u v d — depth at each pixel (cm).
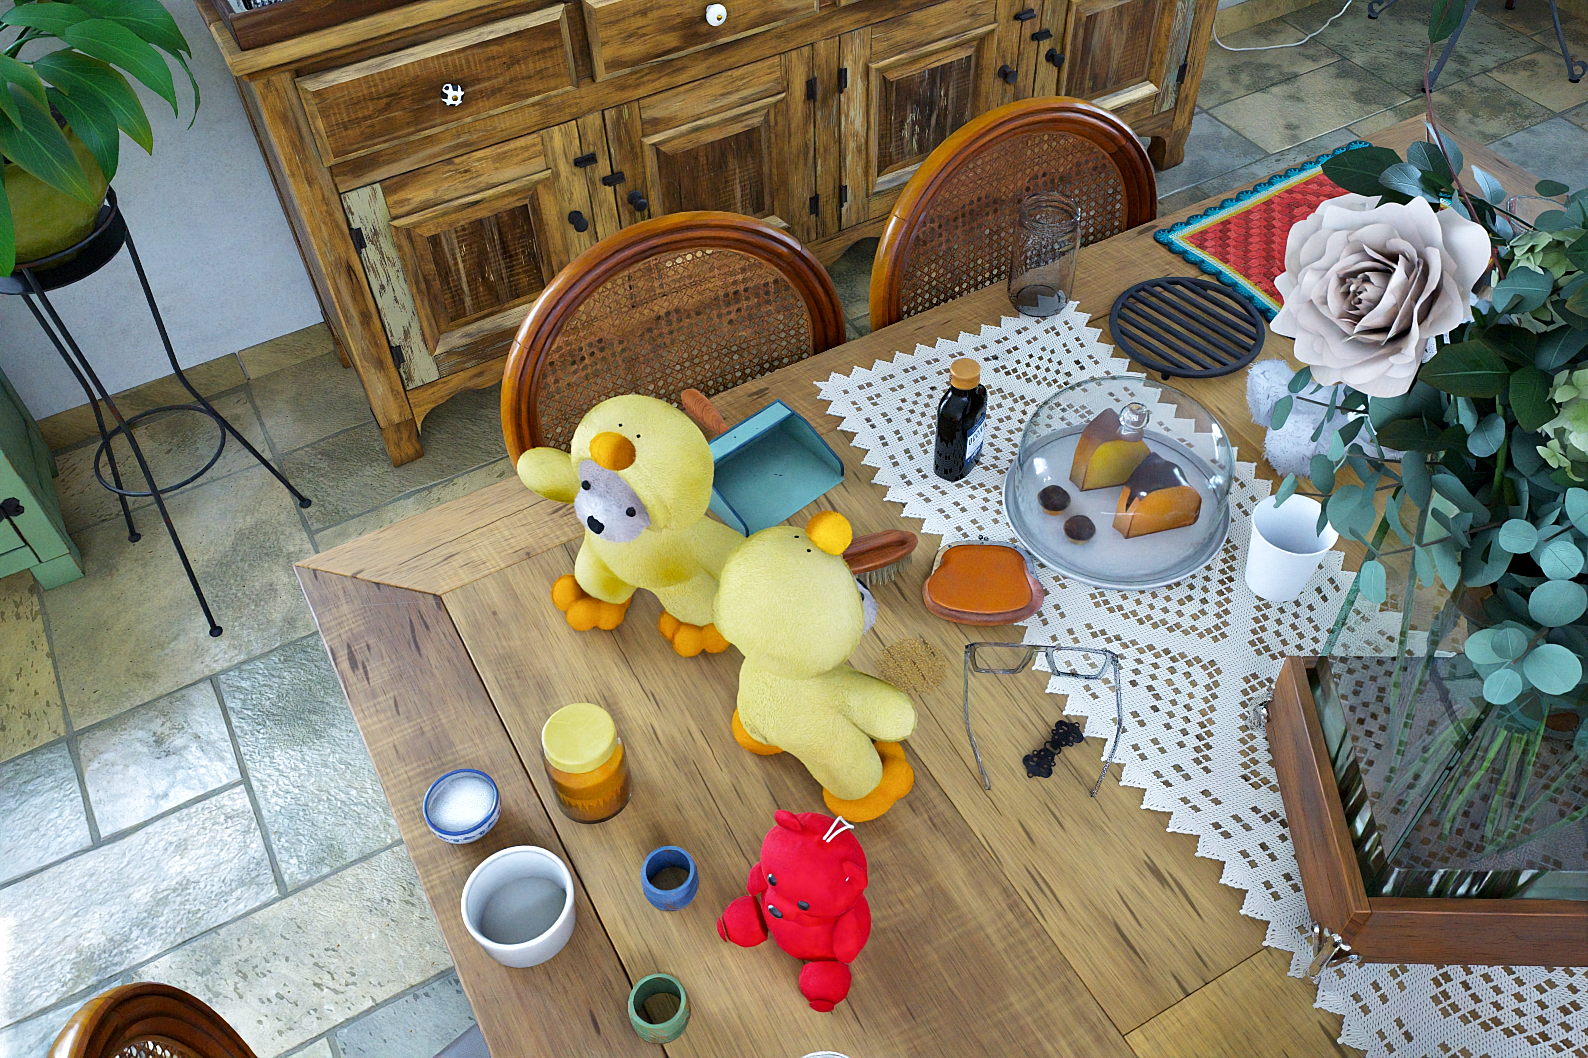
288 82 198.3
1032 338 159.3
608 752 112.5
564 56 215.4
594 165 234.5
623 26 217.1
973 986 107.6
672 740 124.0
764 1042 105.2
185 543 247.7
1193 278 162.8
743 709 118.6
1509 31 351.1
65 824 209.3
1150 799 117.9
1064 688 125.8
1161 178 313.0
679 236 148.3
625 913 112.8
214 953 194.3
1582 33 349.1
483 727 125.6
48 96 163.2
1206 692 125.1
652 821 118.5
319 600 136.5
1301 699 110.7
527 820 118.9
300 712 221.8
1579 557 72.8
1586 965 104.0
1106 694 125.3
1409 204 67.9
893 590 134.8
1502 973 106.5
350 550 140.9
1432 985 106.1
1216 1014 105.4
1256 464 144.1
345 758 215.5
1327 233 71.3
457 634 133.0
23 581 243.0
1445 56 330.4
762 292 159.2
